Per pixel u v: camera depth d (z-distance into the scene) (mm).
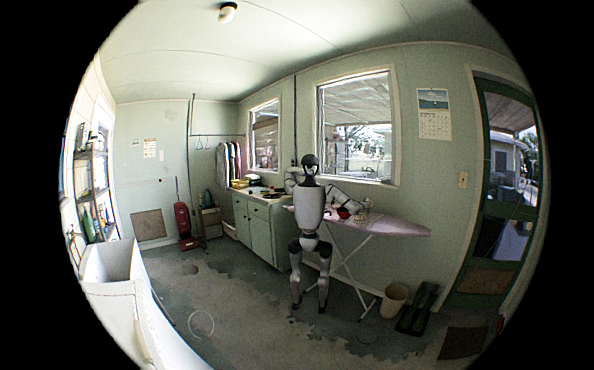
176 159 2208
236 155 2503
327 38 1079
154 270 1444
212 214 2472
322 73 1560
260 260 2112
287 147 2050
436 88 884
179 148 2221
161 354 123
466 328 532
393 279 1300
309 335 1011
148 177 1882
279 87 2028
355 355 766
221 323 1028
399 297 1176
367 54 1196
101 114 706
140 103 1552
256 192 1993
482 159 723
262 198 1760
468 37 417
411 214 1177
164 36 594
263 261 2093
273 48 1229
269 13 736
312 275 1832
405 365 522
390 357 660
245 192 2036
